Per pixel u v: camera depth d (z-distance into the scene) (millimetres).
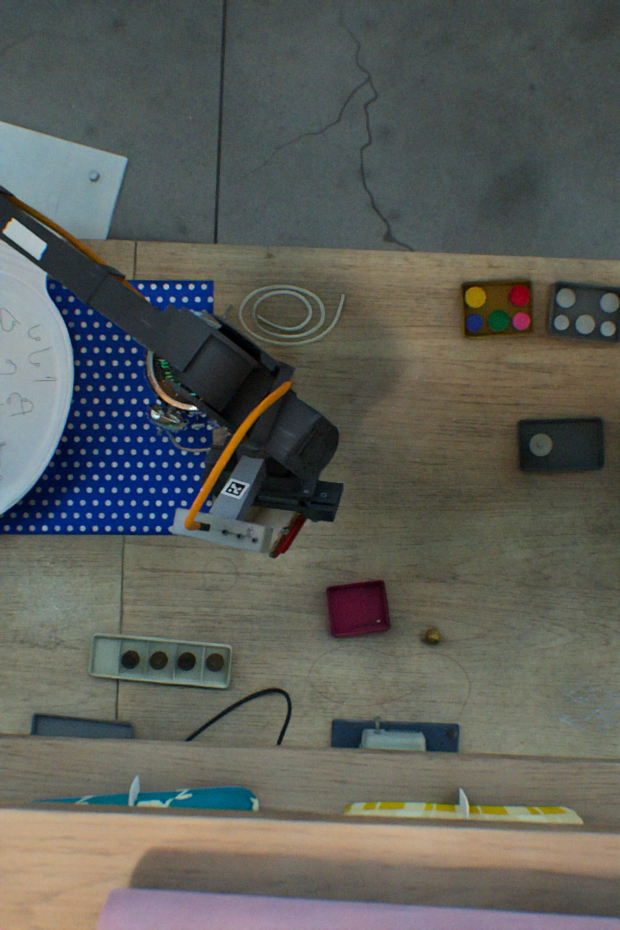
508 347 1426
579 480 1426
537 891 586
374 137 2286
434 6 2286
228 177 2286
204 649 1416
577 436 1423
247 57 2286
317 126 2286
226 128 2286
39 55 2286
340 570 1426
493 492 1426
